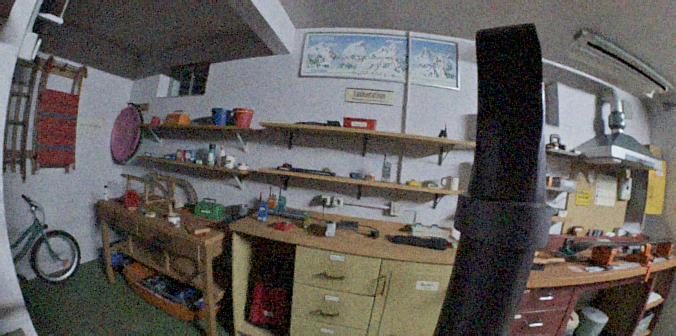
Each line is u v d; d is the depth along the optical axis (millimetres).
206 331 1287
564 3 677
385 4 1198
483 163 61
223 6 1296
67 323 788
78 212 1491
